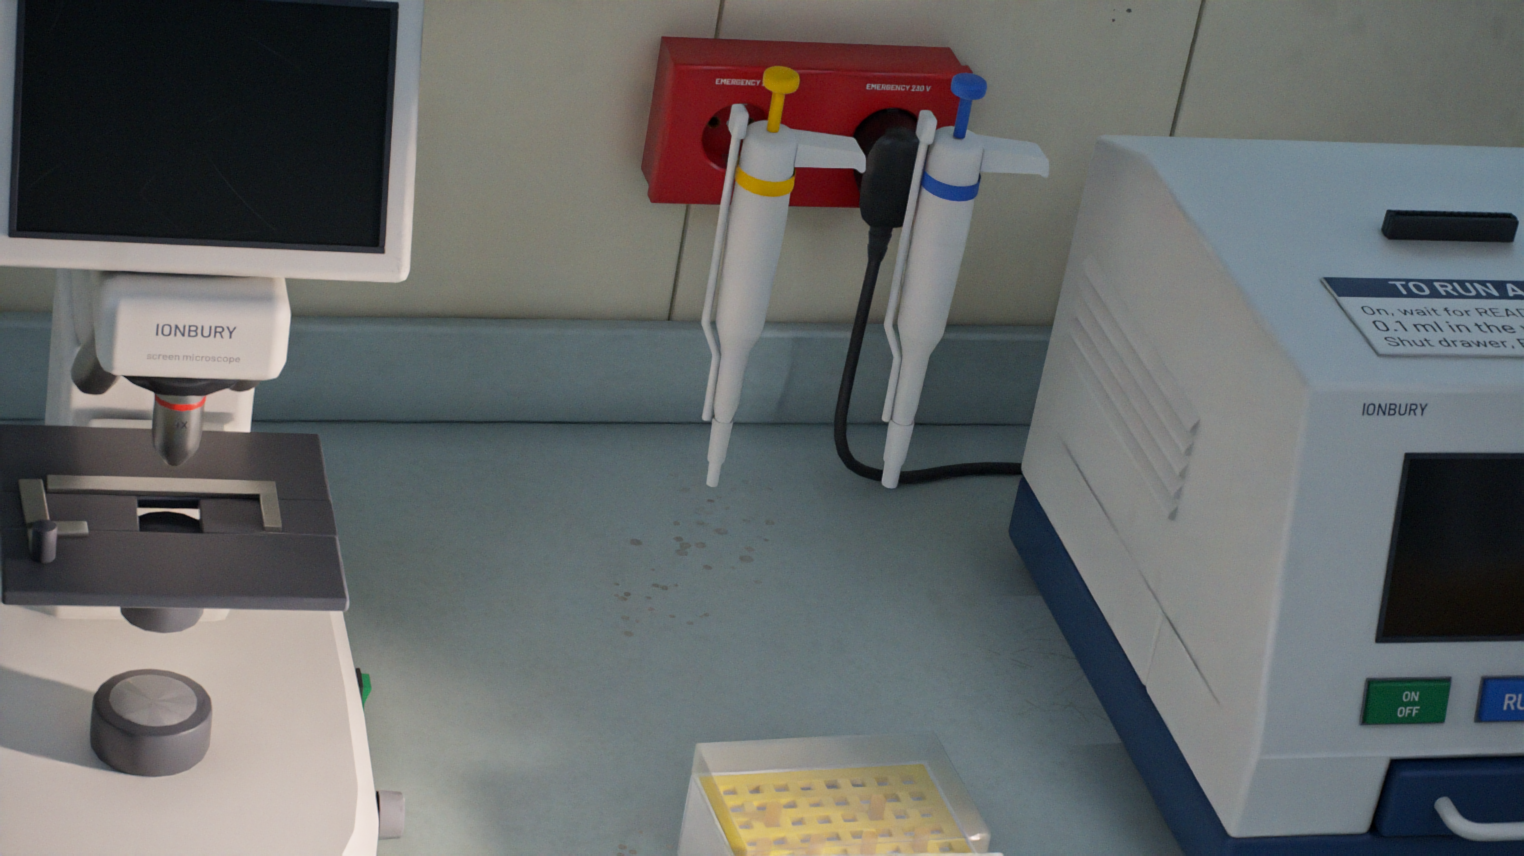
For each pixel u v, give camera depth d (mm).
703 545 1887
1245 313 1633
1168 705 1715
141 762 1545
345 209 1434
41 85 1398
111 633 1638
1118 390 1772
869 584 1880
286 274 1434
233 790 1552
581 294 1948
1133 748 1756
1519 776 1665
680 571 1862
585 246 1933
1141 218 1750
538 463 1931
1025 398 2040
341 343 1907
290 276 1436
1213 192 1725
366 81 1429
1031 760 1765
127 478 1524
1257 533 1620
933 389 2021
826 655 1816
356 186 1434
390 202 1439
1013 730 1785
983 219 1988
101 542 1485
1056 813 1730
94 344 1502
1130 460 1761
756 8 1883
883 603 1867
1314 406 1576
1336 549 1602
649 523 1897
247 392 1595
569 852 1643
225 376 1438
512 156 1892
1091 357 1801
